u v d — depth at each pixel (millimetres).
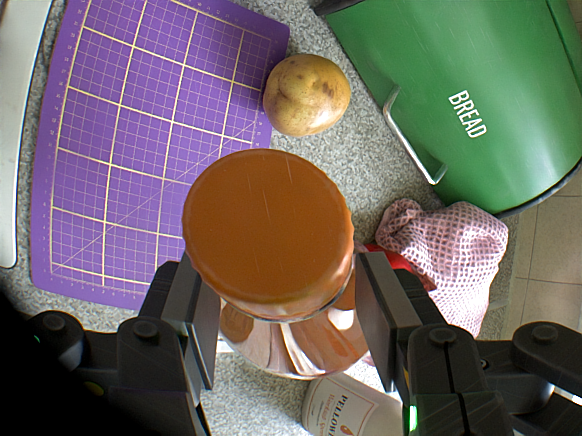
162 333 53
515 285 656
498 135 484
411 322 72
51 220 226
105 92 289
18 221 203
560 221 652
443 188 534
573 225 634
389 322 72
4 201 194
